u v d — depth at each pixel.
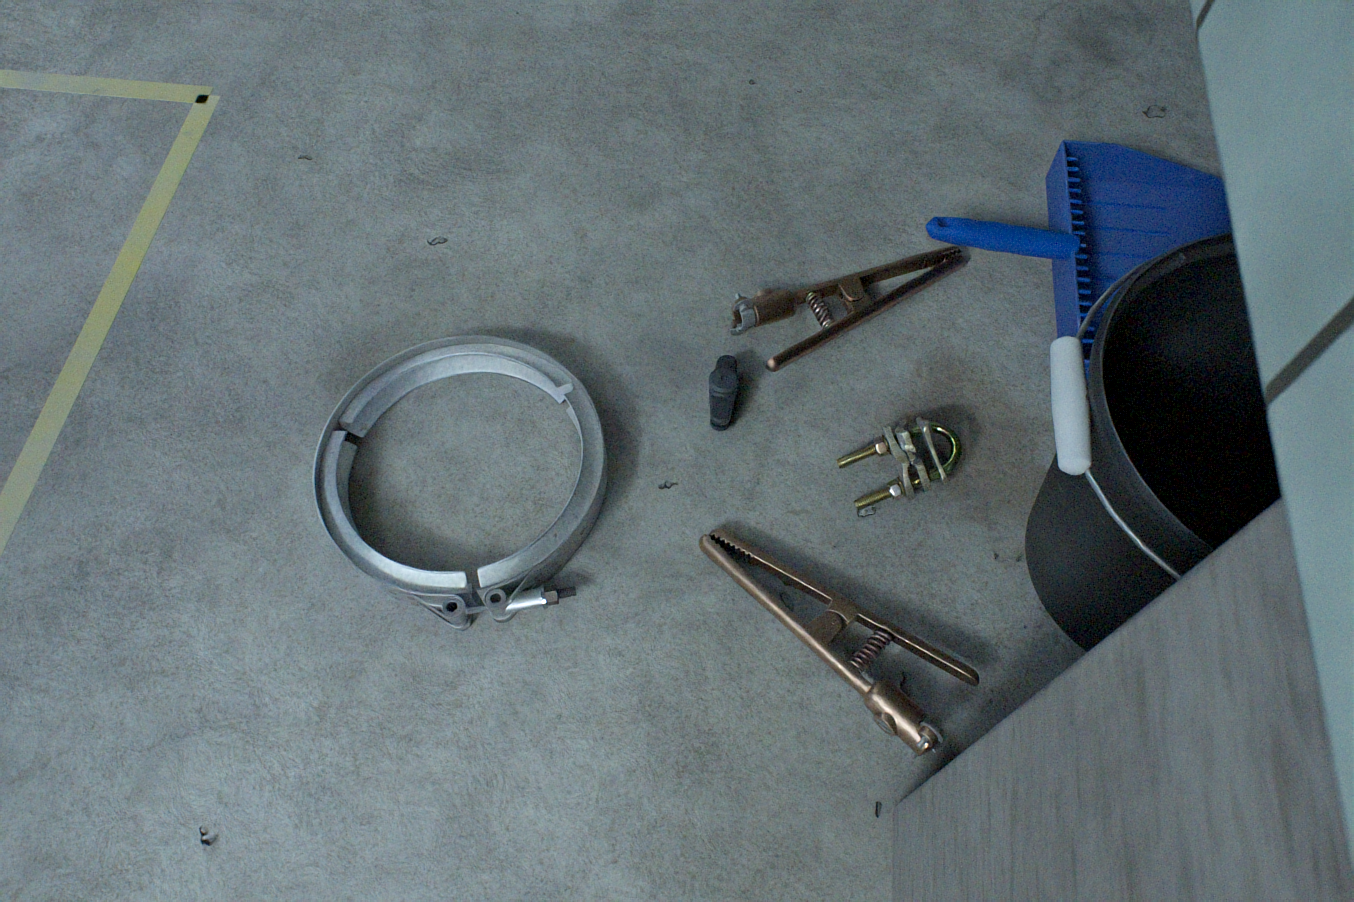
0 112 0.976
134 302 0.864
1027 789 0.379
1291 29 0.180
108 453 0.793
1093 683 0.322
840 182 0.926
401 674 0.706
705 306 0.858
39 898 0.637
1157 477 0.772
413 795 0.666
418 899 0.635
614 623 0.723
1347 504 0.149
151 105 0.980
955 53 1.008
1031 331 0.844
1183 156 0.938
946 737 0.682
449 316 0.855
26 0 1.056
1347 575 0.148
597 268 0.879
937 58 1.004
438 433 0.800
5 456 0.792
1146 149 0.943
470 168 0.937
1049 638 0.715
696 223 0.903
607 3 1.048
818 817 0.658
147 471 0.785
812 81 0.990
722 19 1.035
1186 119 0.961
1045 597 0.714
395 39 1.023
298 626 0.723
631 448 0.792
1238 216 0.193
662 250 0.888
